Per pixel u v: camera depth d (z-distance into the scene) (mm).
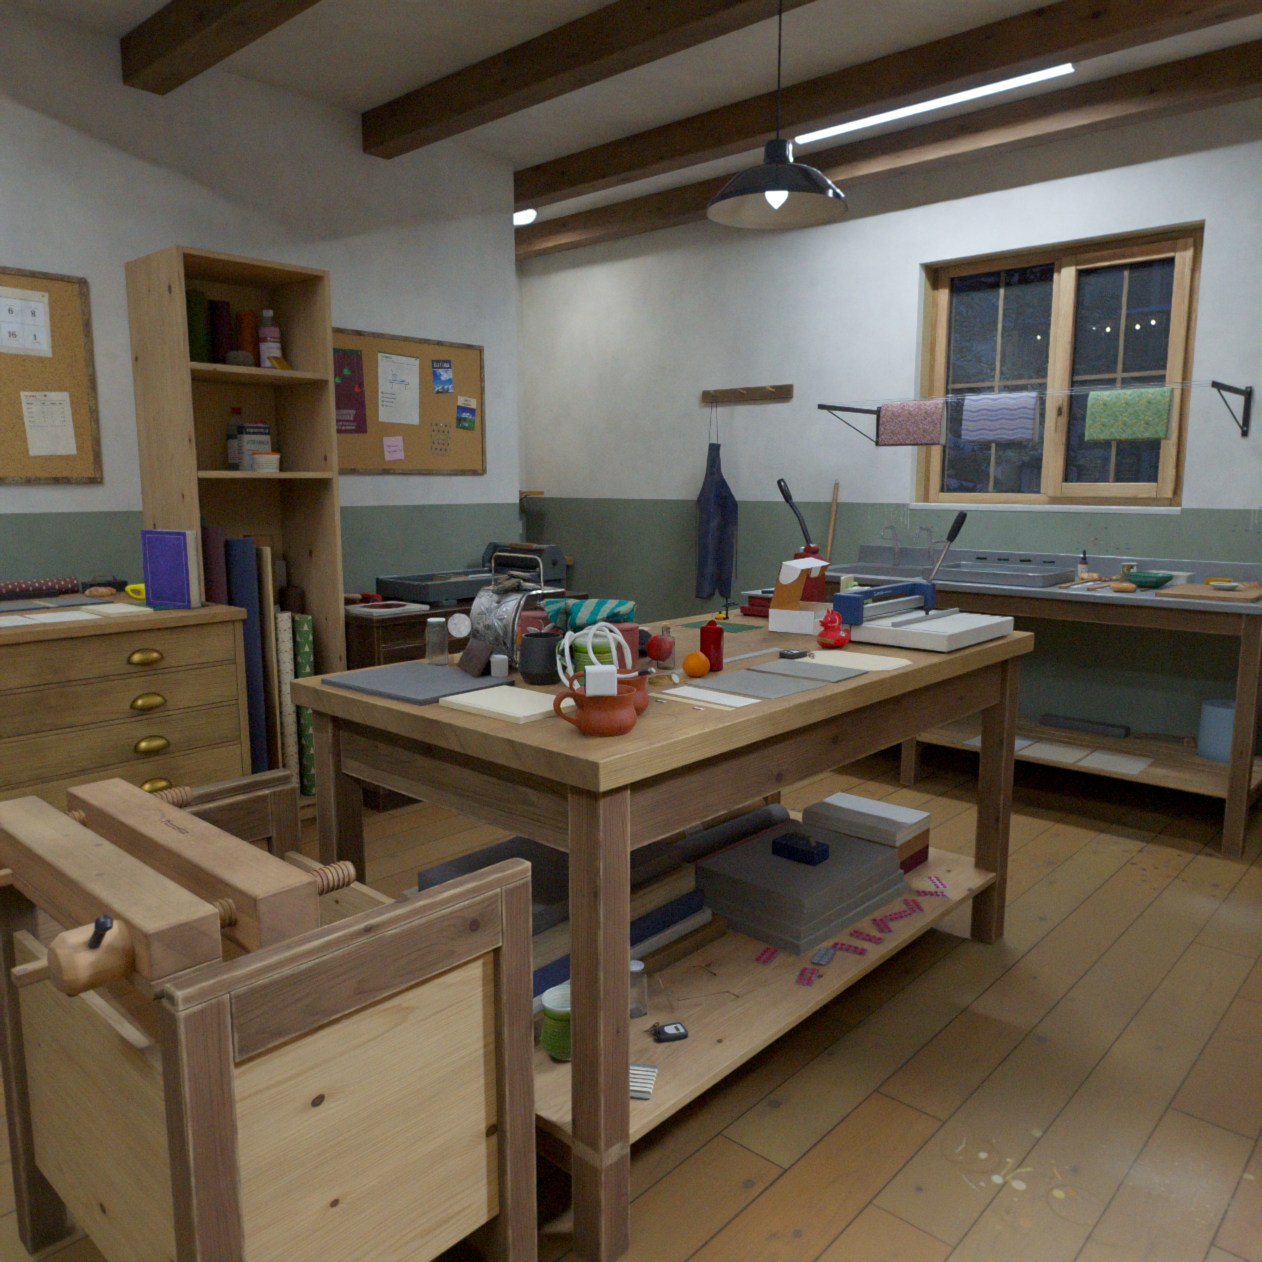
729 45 3494
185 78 3403
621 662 2120
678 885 2306
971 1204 1793
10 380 3294
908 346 4759
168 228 3625
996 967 2666
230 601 3576
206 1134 1153
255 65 3664
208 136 3696
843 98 3702
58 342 3387
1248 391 3829
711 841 2798
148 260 3390
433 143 4415
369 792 3933
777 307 5223
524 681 2029
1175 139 3918
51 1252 1680
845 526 5096
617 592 6232
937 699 2411
